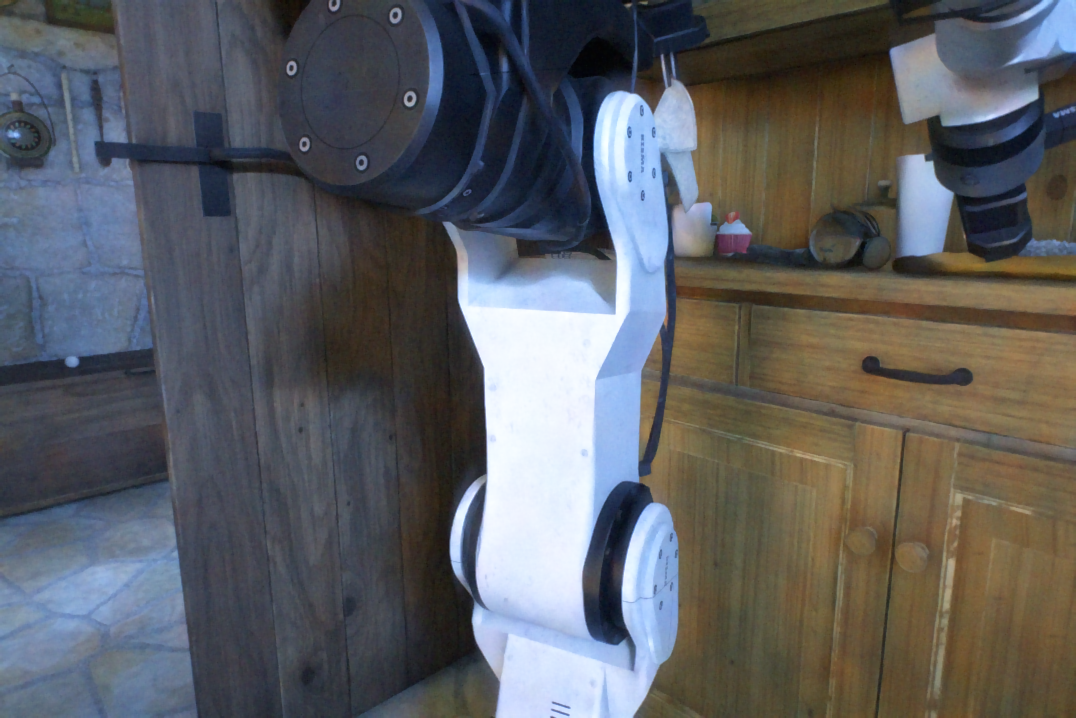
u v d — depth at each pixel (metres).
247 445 1.100
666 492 1.101
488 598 0.624
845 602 0.907
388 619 1.343
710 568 1.059
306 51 0.374
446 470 1.395
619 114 0.474
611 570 0.576
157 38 0.938
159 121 0.952
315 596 1.223
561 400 0.571
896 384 0.836
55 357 2.526
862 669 0.903
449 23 0.356
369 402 1.248
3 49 2.309
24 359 2.466
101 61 2.495
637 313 0.554
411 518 1.349
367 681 1.327
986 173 0.625
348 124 0.364
